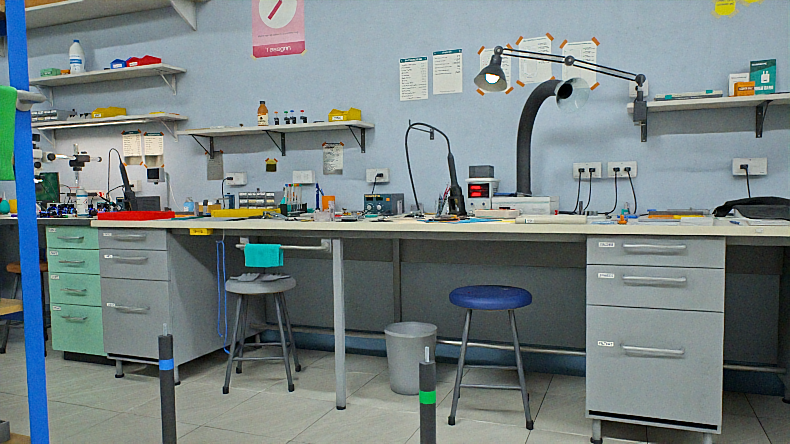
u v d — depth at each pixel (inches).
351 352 129.44
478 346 111.14
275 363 123.32
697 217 79.84
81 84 153.20
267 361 124.76
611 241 78.53
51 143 157.10
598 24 106.32
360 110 123.04
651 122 104.22
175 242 108.57
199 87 139.52
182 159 142.83
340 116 117.88
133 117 137.21
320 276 130.99
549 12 109.28
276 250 96.17
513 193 106.34
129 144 148.58
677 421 79.11
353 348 129.19
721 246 73.79
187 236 111.49
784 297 94.62
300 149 130.64
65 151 156.94
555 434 86.12
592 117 107.78
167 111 143.50
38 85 153.64
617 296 78.73
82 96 153.36
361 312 127.86
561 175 110.49
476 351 118.94
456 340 113.18
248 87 134.51
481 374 113.97
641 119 96.74
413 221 92.65
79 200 122.75
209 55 137.85
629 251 77.79
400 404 98.98
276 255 96.27
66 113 151.11
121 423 92.73
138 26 144.99
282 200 121.58
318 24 126.90
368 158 124.75
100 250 112.48
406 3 119.32
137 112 146.97
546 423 90.12
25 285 41.75
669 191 103.92
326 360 124.83
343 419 92.93
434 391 34.91
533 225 81.19
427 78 118.66
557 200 105.98
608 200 107.75
